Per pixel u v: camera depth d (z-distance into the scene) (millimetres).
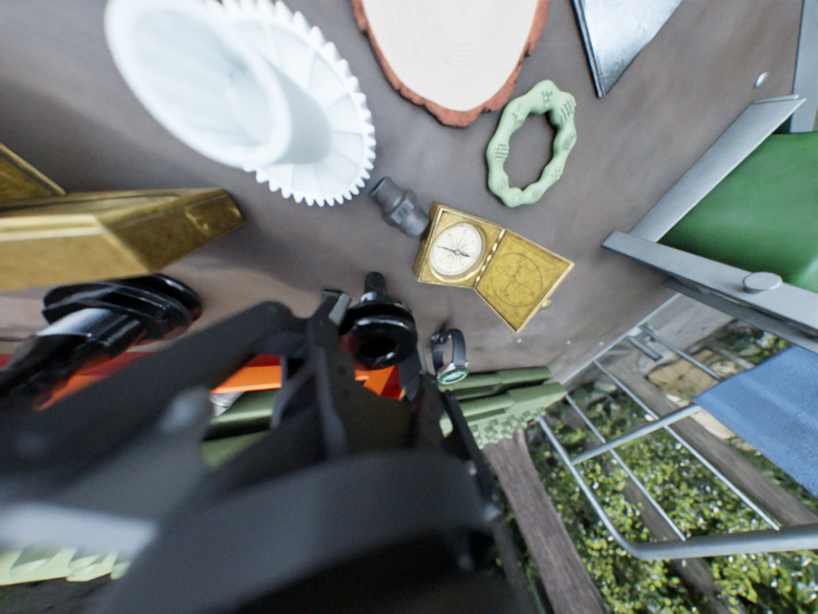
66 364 95
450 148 141
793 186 179
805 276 177
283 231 140
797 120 237
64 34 76
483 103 125
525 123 146
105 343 105
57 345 94
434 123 129
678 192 236
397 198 129
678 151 210
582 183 196
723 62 164
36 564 145
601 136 171
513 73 120
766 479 2608
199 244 93
